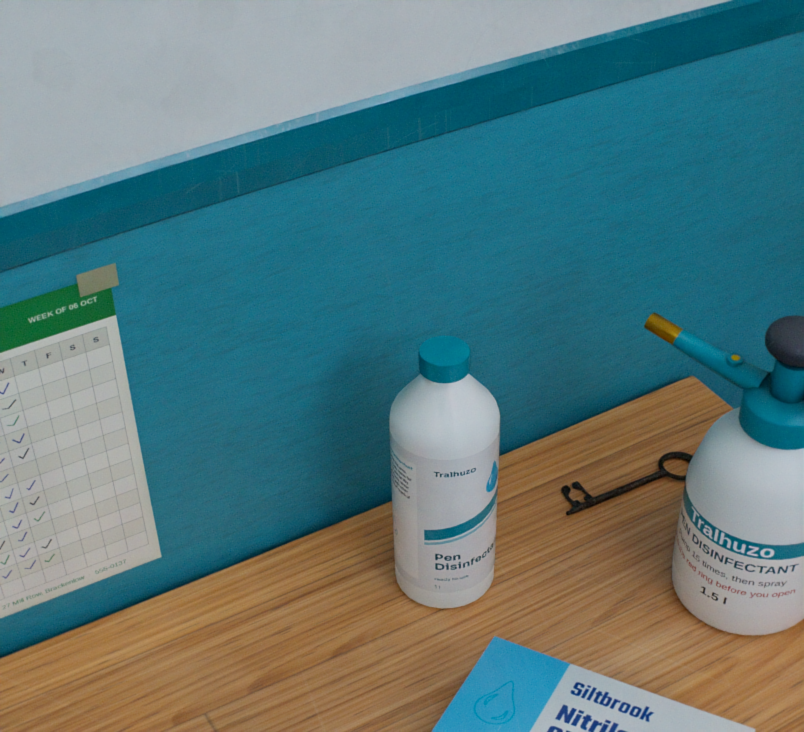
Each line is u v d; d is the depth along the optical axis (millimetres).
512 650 998
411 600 1121
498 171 1067
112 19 825
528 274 1154
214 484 1108
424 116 989
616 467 1239
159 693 1050
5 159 843
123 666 1071
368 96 961
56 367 957
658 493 1212
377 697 1045
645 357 1306
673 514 1191
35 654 1080
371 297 1076
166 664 1072
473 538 1061
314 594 1128
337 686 1054
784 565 1016
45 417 978
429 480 1013
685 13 1068
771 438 974
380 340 1109
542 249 1145
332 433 1144
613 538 1171
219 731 1021
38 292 914
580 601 1116
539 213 1118
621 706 955
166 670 1068
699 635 1084
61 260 909
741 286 1320
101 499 1052
